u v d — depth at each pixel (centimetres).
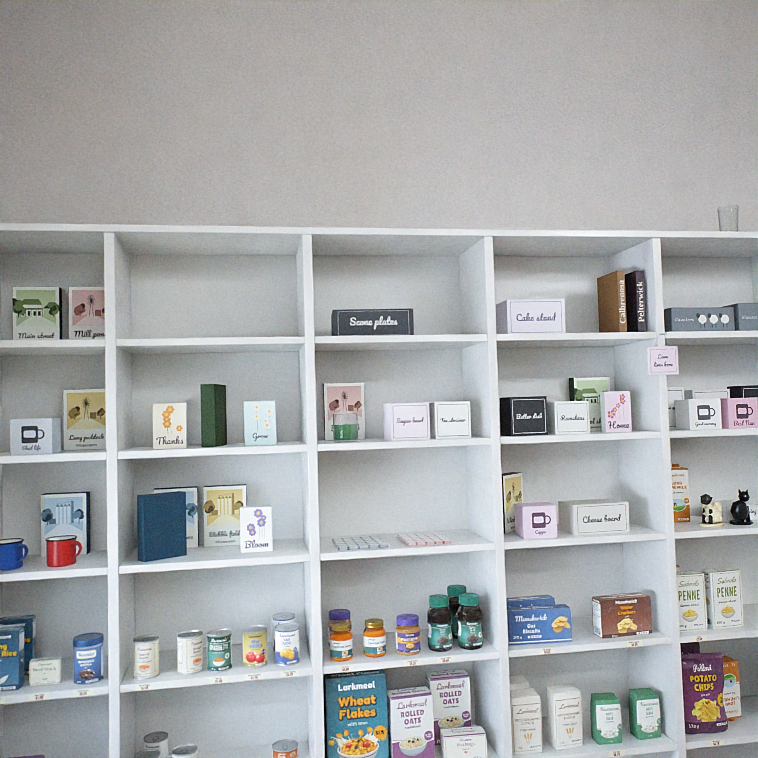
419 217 274.8
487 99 281.5
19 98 253.6
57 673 222.5
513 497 262.6
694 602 254.9
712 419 258.9
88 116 257.0
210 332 258.7
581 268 282.9
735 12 300.9
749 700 281.1
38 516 246.5
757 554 288.9
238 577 256.1
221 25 266.2
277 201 266.3
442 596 244.4
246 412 239.3
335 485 263.2
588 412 254.3
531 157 283.3
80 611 247.1
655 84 293.5
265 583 257.5
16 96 253.4
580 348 281.2
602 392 260.4
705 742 249.0
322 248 255.4
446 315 273.2
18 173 252.2
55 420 226.8
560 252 274.2
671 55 295.3
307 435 231.9
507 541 242.5
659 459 253.2
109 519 220.9
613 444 281.4
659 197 291.3
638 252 263.8
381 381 267.9
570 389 276.6
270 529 238.1
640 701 251.1
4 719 241.7
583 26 289.6
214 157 263.4
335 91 271.9
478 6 282.8
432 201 275.9
